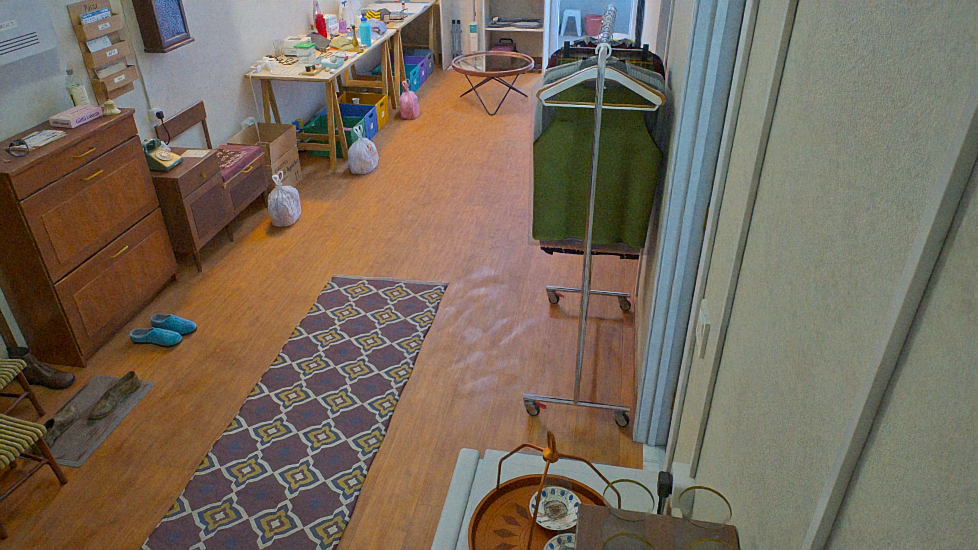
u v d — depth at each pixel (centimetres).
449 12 784.0
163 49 392.2
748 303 96.8
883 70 55.3
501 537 147.0
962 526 38.1
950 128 43.5
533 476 158.9
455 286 391.1
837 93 66.2
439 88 723.2
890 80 53.7
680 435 153.8
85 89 354.0
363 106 600.5
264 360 335.6
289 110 578.5
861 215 57.2
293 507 259.0
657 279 244.1
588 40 287.9
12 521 255.6
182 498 262.9
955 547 38.6
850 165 60.9
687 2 230.4
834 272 62.5
